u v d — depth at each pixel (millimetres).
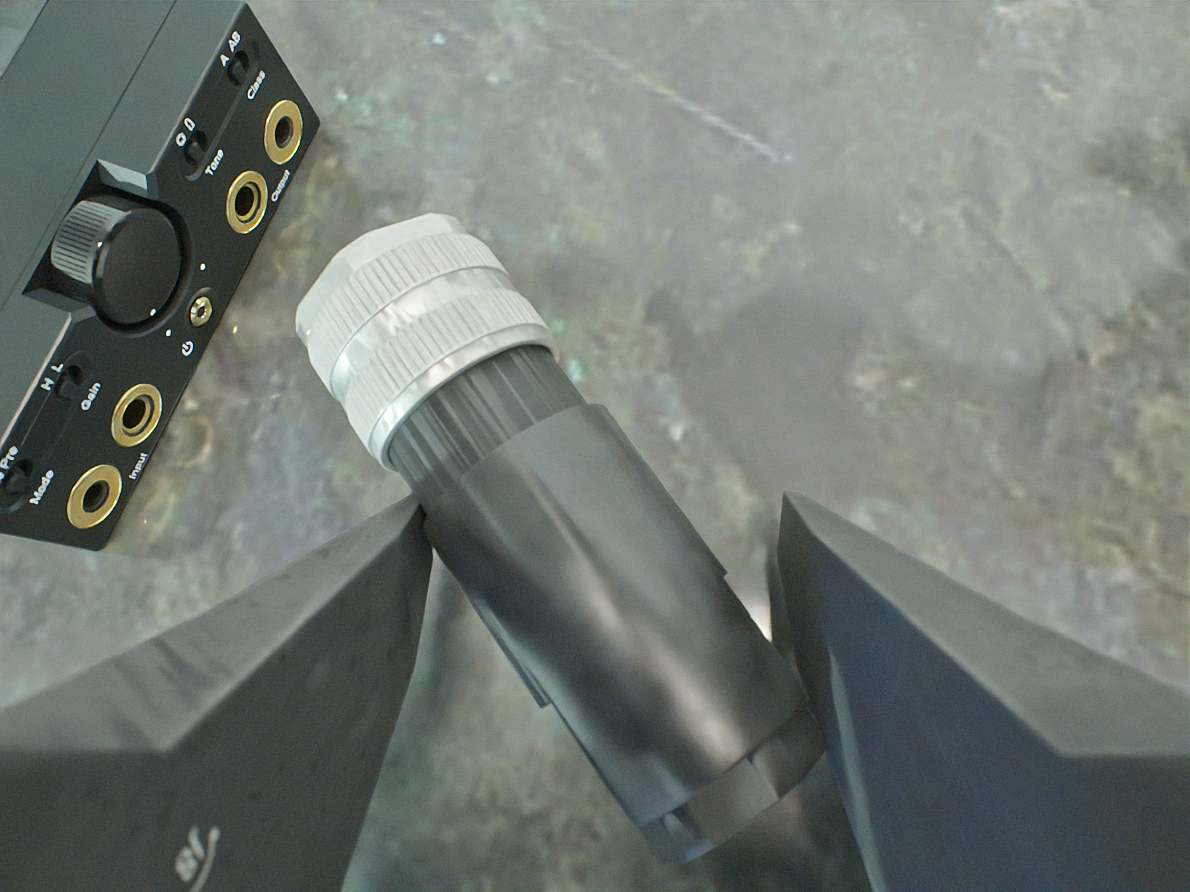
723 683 90
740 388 124
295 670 74
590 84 138
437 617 120
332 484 126
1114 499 116
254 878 69
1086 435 118
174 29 115
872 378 123
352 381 104
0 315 107
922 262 127
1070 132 130
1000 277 125
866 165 131
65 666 123
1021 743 60
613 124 136
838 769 92
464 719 116
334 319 104
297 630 73
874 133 132
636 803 90
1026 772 59
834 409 122
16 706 62
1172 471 116
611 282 130
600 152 135
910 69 134
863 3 138
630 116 136
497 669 117
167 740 58
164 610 123
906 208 129
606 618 91
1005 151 130
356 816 89
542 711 116
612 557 93
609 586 92
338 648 82
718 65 137
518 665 98
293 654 73
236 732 65
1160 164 127
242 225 130
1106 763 51
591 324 128
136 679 65
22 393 104
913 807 76
